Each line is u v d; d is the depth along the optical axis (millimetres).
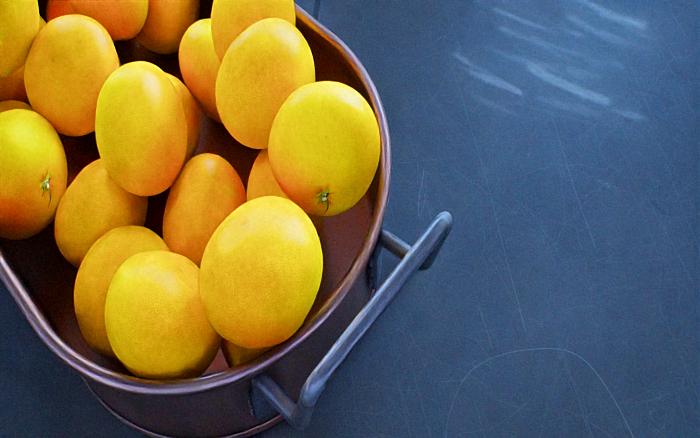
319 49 468
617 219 456
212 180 414
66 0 529
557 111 506
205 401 360
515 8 564
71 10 528
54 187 434
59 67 437
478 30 554
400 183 483
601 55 531
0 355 437
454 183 480
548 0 566
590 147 487
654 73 518
